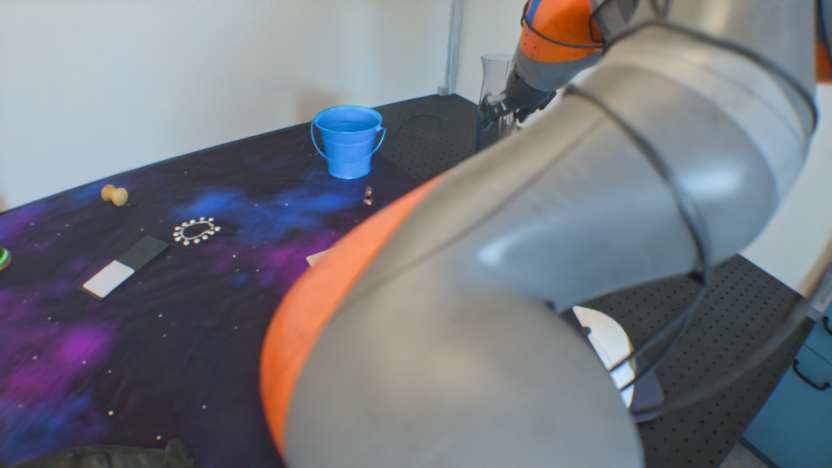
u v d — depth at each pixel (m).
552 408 0.193
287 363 0.246
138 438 0.603
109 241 0.940
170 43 1.080
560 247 0.240
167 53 1.088
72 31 0.922
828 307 1.032
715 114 0.205
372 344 0.216
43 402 0.622
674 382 0.731
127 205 1.048
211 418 0.644
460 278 0.232
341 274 0.256
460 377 0.197
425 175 1.211
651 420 0.674
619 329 0.654
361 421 0.199
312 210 1.065
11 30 0.835
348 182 1.165
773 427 1.240
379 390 0.201
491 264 0.238
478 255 0.236
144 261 0.893
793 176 0.223
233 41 1.174
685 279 0.940
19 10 0.826
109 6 0.946
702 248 0.221
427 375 0.199
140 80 1.081
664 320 0.844
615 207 0.223
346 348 0.220
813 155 0.813
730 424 0.662
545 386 0.198
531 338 0.215
